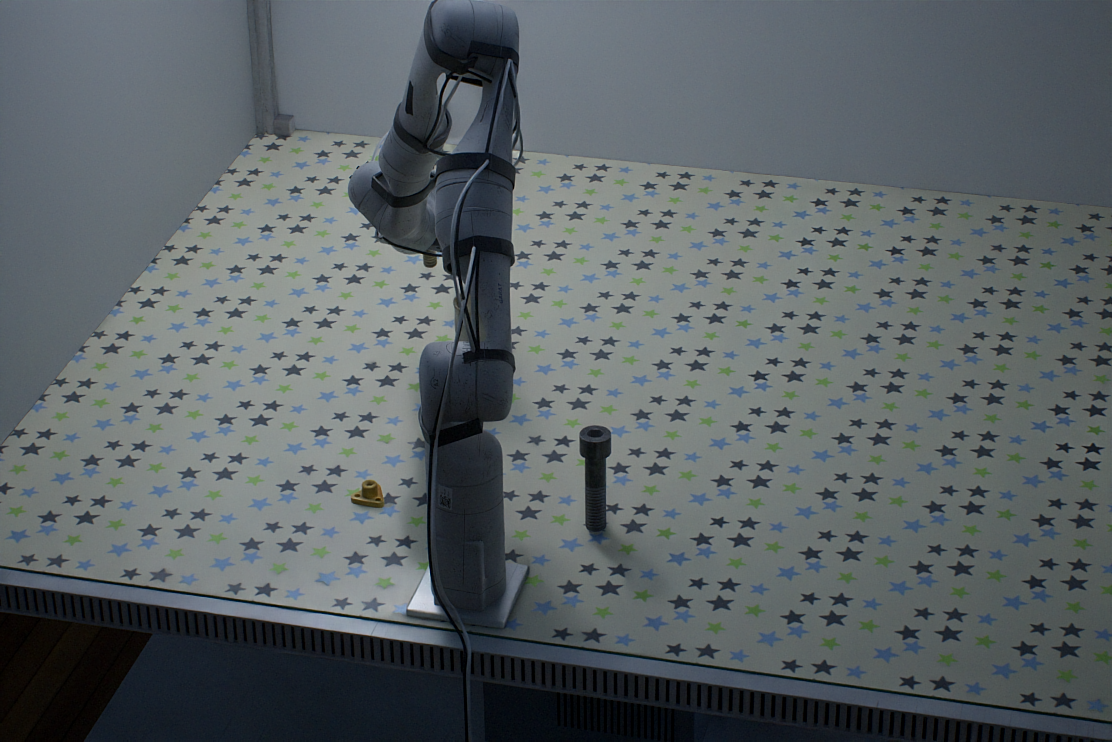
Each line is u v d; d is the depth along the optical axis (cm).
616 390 348.2
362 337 362.2
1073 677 290.6
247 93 416.7
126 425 342.2
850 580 308.1
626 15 399.1
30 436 340.1
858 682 290.5
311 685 385.8
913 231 388.3
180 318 368.0
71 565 313.5
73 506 325.1
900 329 361.8
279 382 351.6
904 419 340.4
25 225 338.3
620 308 368.5
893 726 288.1
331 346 360.1
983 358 354.3
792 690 289.8
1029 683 289.8
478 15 299.4
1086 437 335.7
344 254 384.6
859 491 325.2
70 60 346.8
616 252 383.8
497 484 296.4
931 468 329.7
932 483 326.6
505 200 295.3
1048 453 332.4
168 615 307.2
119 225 369.9
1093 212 392.9
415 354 357.8
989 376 349.9
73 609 310.6
